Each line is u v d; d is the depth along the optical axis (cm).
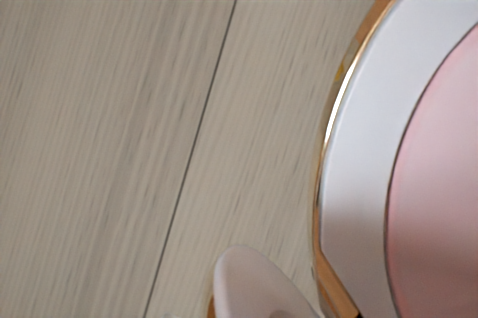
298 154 31.8
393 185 15.0
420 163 15.0
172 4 35.0
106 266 34.5
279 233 31.6
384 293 15.4
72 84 36.5
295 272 31.1
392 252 15.3
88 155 35.6
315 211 15.0
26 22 38.1
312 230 15.1
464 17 14.4
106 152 35.3
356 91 14.5
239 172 32.7
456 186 15.2
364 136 14.7
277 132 32.3
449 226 15.3
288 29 32.7
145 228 34.0
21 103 37.5
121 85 35.5
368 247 15.1
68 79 36.6
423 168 15.0
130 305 33.8
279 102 32.4
